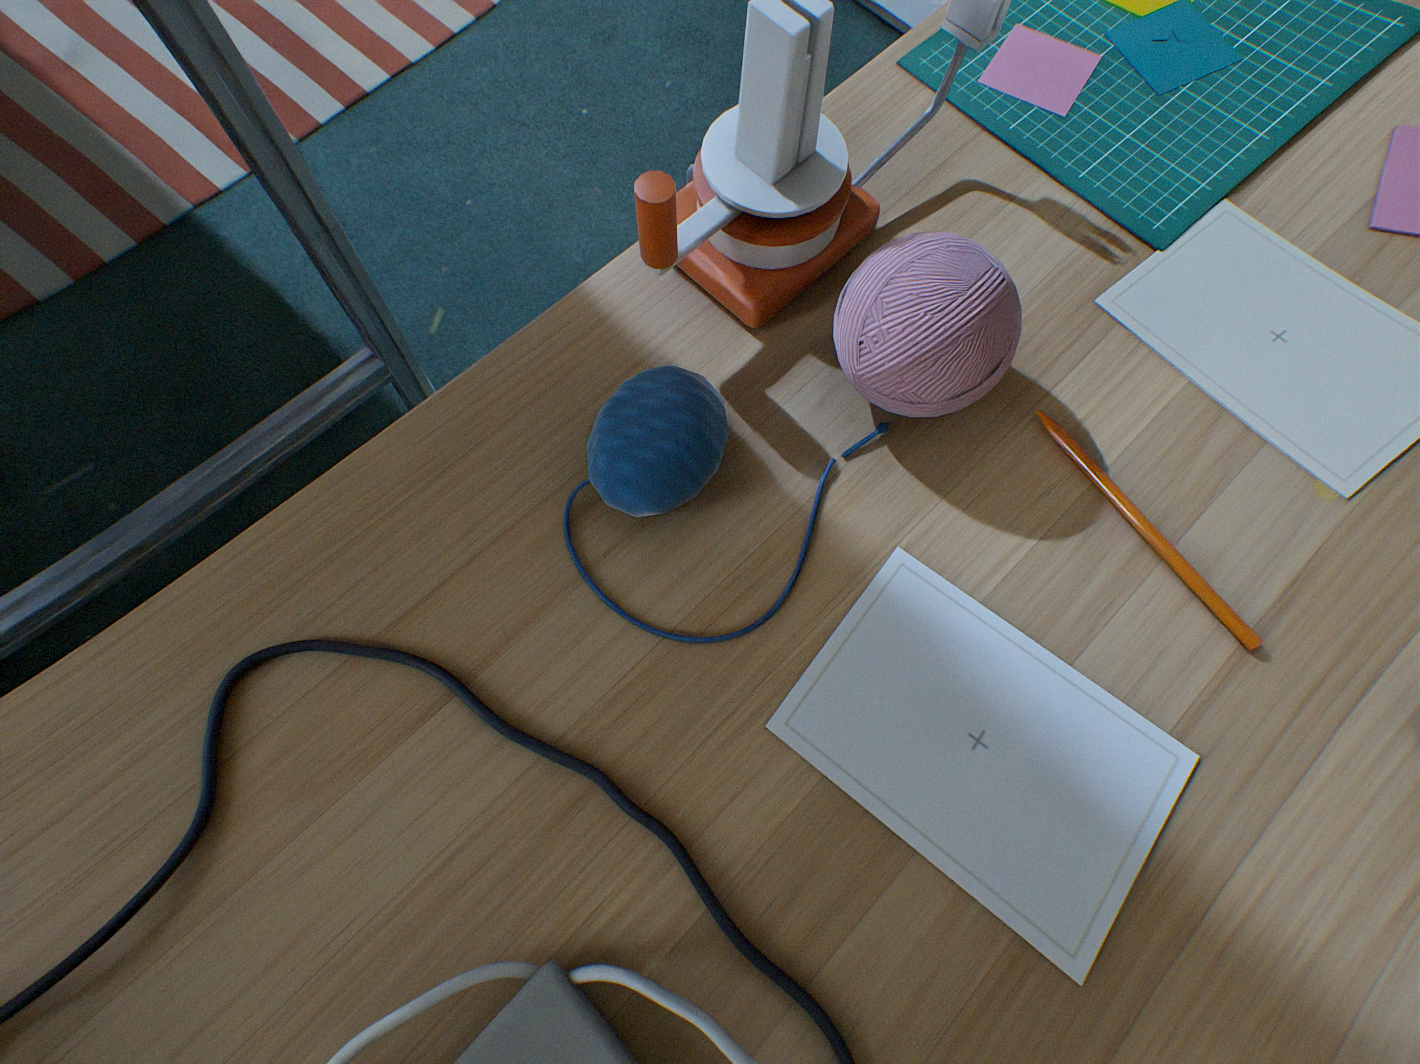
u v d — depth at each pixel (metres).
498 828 0.347
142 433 1.237
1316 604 0.391
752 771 0.357
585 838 0.346
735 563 0.393
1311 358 0.440
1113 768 0.359
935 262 0.363
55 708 0.364
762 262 0.428
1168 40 0.524
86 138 1.433
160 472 1.213
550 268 1.367
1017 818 0.350
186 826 0.346
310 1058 0.317
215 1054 0.319
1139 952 0.335
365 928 0.333
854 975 0.329
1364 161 0.492
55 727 0.361
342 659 0.372
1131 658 0.379
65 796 0.351
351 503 0.401
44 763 0.355
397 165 1.442
